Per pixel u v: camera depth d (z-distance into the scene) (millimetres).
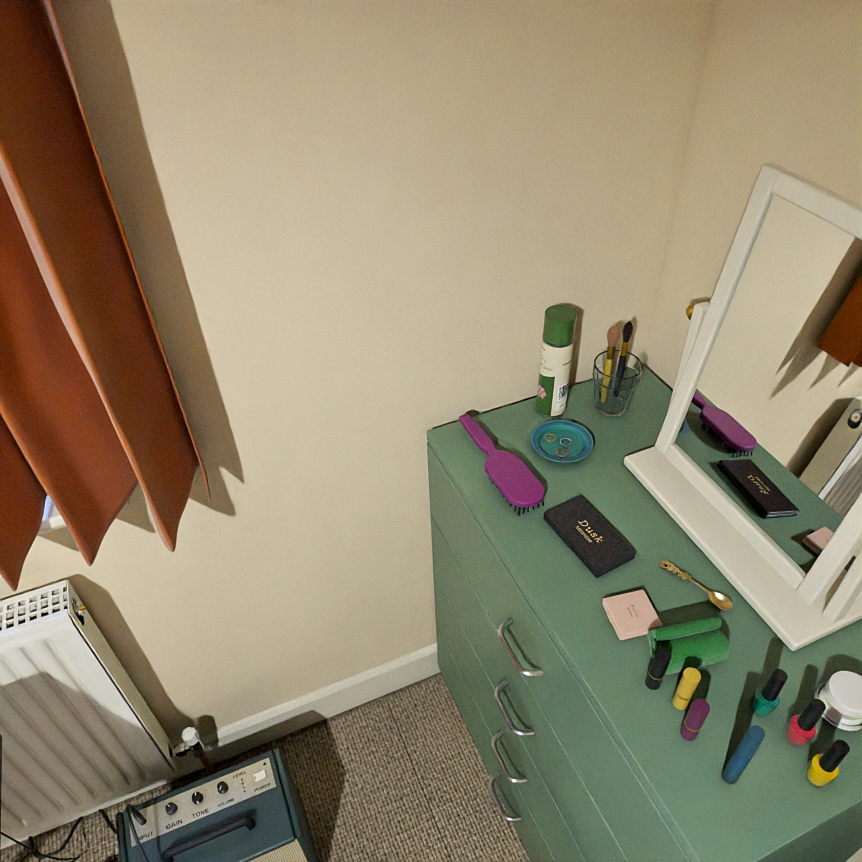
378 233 996
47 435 851
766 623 934
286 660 1550
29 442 813
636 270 1239
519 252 1114
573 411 1261
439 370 1202
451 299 1119
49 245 676
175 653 1386
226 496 1187
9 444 955
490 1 860
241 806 1324
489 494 1120
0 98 608
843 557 836
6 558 916
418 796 1603
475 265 1096
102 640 1215
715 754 810
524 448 1195
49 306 846
